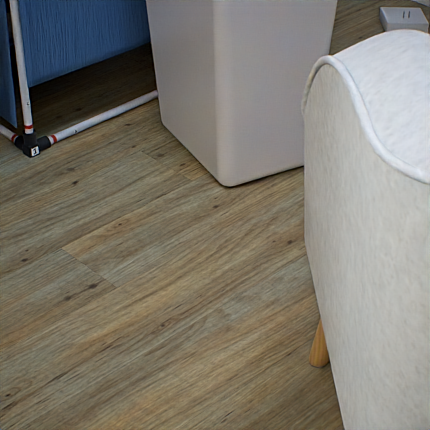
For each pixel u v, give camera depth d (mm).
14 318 1735
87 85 2372
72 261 1856
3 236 1917
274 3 1828
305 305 1757
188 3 1885
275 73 1916
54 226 1941
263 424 1543
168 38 2022
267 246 1888
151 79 2393
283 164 2053
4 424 1546
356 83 973
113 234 1920
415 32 1016
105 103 2306
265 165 2032
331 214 1175
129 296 1779
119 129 2217
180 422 1547
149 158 2125
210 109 1950
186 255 1868
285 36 1879
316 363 1628
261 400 1582
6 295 1783
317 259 1341
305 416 1556
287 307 1754
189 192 2027
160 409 1569
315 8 1876
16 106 2297
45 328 1715
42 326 1719
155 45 2094
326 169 1190
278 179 2062
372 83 950
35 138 2114
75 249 1884
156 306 1758
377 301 942
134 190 2034
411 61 940
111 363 1648
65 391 1600
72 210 1981
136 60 2468
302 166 2098
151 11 2055
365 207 942
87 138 2189
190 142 2094
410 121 871
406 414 951
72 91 2350
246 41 1845
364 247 964
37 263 1852
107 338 1695
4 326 1719
